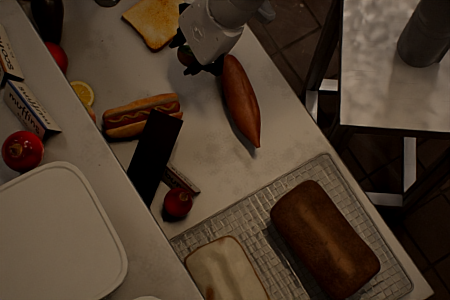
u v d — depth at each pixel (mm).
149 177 1564
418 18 1659
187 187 1559
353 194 1589
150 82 1656
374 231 1590
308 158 1625
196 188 1587
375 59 1812
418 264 2492
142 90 1651
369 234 1588
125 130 1588
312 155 1627
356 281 1470
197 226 1558
